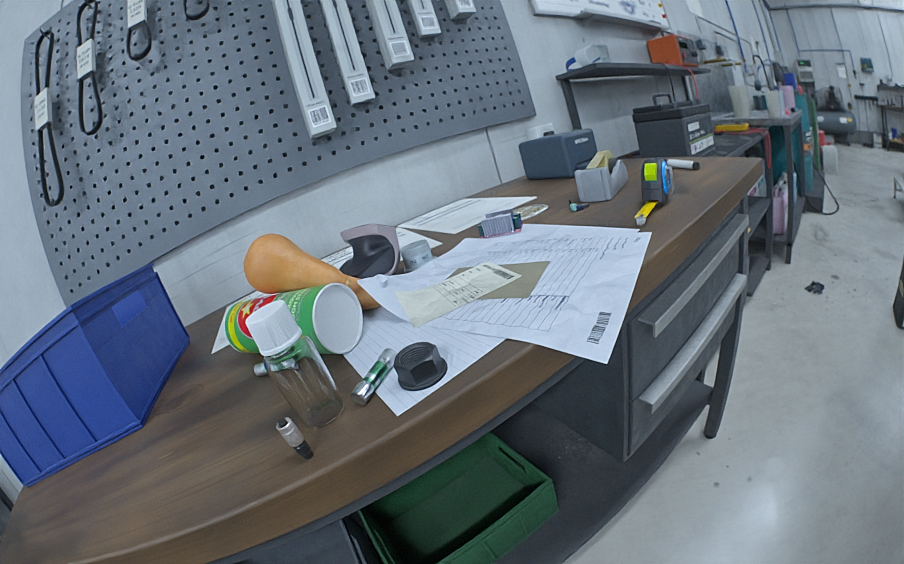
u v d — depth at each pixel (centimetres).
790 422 73.2
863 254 114.8
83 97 35.9
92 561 7.2
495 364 23.1
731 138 111.7
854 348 76.4
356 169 80.0
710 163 58.4
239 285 70.3
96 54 34.3
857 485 37.0
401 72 78.0
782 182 160.4
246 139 63.2
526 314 27.6
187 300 63.7
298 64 60.4
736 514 58.9
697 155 85.5
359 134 76.6
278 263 31.1
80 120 34.8
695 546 57.4
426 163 89.0
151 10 39.6
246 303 33.6
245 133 62.7
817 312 105.7
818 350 89.1
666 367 47.2
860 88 260.8
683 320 47.5
